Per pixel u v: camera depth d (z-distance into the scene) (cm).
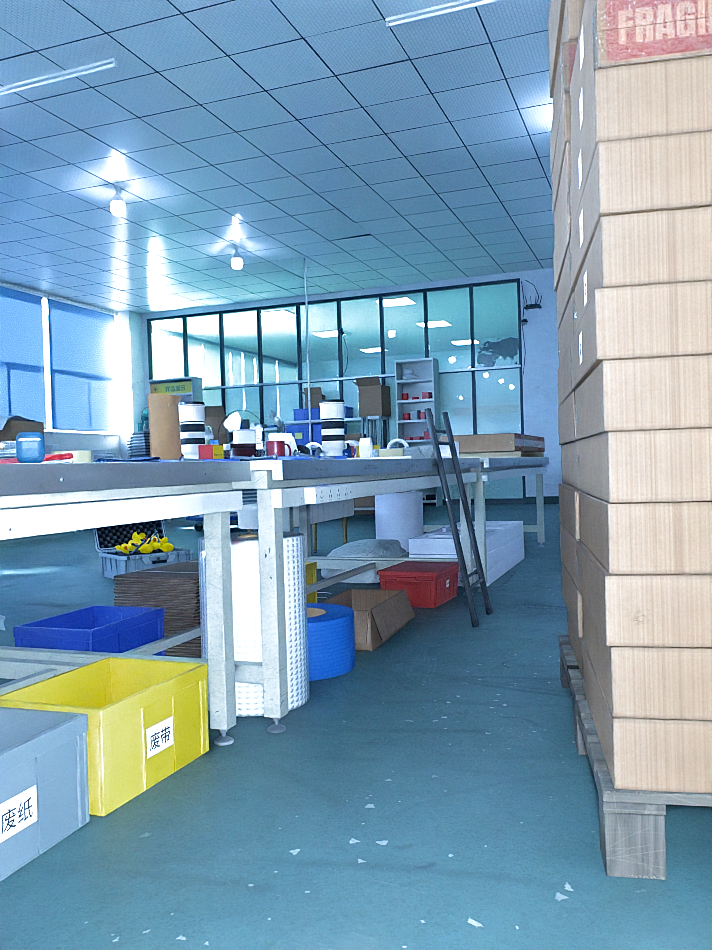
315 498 222.8
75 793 160.0
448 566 410.7
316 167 817.1
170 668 204.5
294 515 538.9
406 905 129.3
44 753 152.0
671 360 134.0
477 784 176.6
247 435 412.1
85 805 161.9
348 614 278.9
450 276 1312.4
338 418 377.2
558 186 228.4
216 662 206.2
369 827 157.3
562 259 215.8
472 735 208.3
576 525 197.1
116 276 1245.8
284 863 144.1
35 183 839.3
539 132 747.3
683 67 132.4
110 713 167.3
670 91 132.9
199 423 364.8
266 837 154.4
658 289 134.2
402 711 230.2
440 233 1064.9
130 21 543.9
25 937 123.8
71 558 675.5
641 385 135.0
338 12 540.2
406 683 259.3
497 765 187.3
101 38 563.8
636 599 135.1
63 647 253.6
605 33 134.5
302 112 689.9
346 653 274.7
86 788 162.3
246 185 862.8
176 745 190.0
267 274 1260.7
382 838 152.5
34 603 444.6
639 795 135.0
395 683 259.7
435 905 129.0
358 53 595.3
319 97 662.8
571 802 166.0
